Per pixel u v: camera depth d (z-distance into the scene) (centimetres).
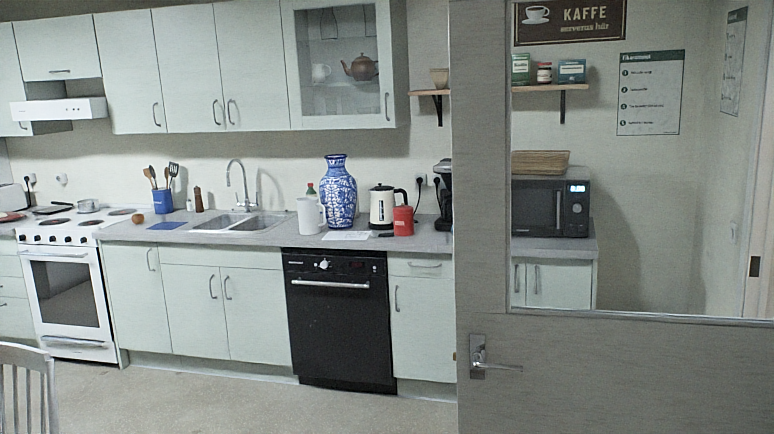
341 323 315.9
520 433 158.5
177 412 321.1
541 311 149.4
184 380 355.1
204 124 340.7
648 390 146.7
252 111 329.8
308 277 315.0
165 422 312.3
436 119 334.5
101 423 314.5
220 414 317.0
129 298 355.8
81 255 348.4
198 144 383.4
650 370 145.4
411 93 310.6
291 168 368.3
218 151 380.4
